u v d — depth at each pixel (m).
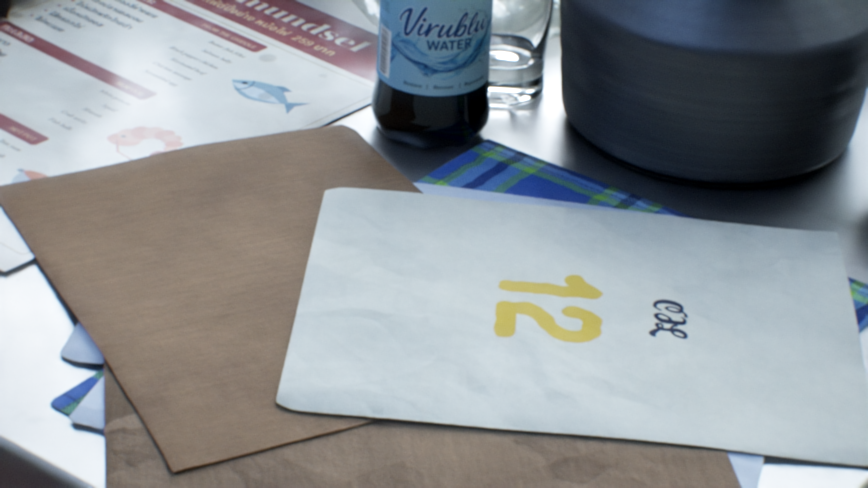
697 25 0.955
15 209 0.938
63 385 0.827
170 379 0.824
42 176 0.969
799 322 0.890
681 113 0.971
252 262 0.906
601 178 0.998
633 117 0.986
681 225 0.955
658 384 0.840
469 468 0.788
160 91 1.052
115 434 0.795
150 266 0.900
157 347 0.843
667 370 0.849
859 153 1.034
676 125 0.976
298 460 0.787
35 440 0.794
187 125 1.021
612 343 0.863
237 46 1.102
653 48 0.958
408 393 0.822
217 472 0.779
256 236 0.927
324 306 0.873
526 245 0.930
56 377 0.831
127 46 1.096
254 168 0.981
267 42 1.108
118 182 0.963
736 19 0.955
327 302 0.876
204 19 1.129
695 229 0.953
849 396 0.846
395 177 0.982
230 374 0.830
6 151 0.989
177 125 1.021
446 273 0.902
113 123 1.020
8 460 0.794
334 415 0.811
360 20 1.140
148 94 1.049
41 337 0.855
